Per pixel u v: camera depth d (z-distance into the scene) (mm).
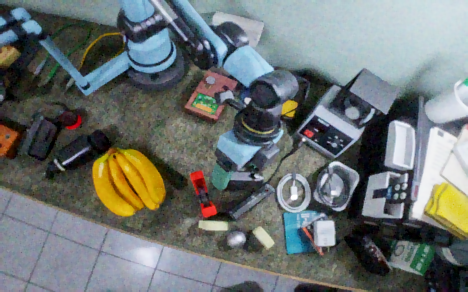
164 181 641
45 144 614
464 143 466
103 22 767
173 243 598
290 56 715
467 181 446
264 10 574
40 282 1190
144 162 600
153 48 568
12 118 653
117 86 709
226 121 704
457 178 446
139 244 1305
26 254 1225
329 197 660
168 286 1252
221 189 465
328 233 572
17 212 1286
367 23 522
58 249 1252
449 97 429
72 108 678
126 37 536
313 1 510
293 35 630
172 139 676
